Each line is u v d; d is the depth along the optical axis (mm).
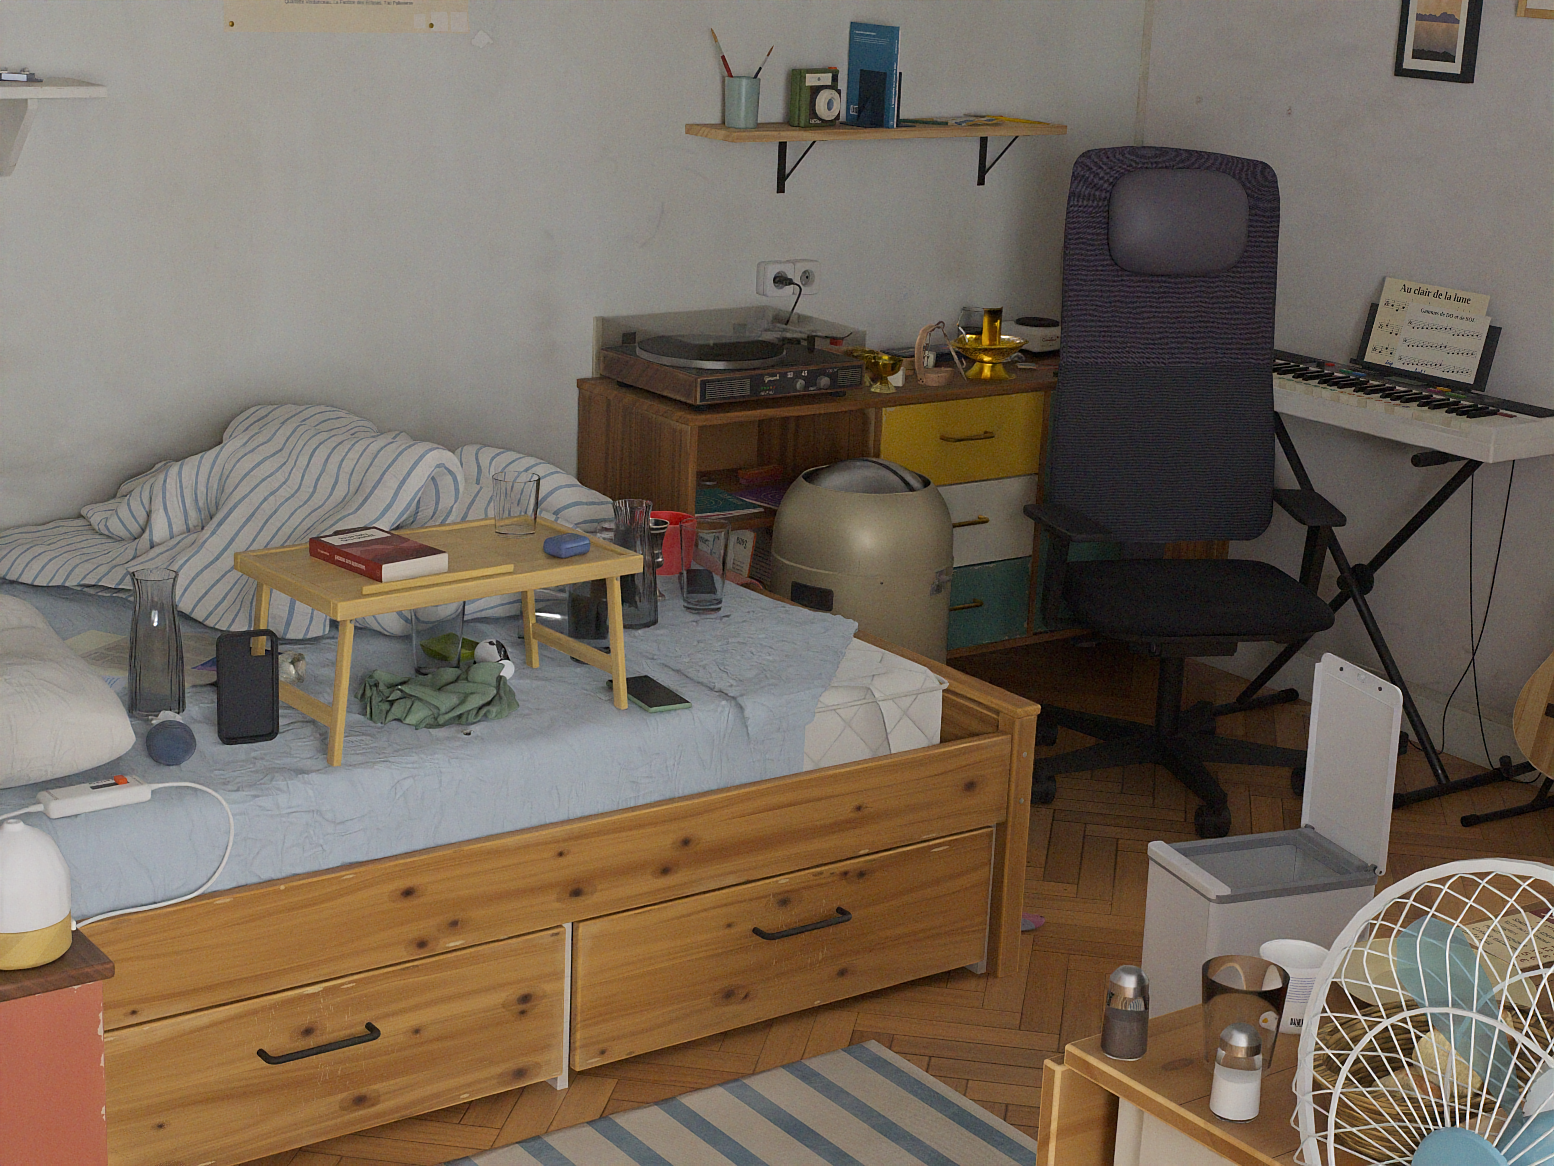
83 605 4078
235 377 4707
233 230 4634
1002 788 4053
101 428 4576
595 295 5132
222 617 3942
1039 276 5836
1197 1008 2314
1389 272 5361
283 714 3599
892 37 5217
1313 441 5595
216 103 4555
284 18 4589
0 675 3243
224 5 4516
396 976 3451
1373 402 4991
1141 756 5013
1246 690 5549
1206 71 5721
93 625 3983
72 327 4498
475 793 3491
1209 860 3476
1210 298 5022
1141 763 5017
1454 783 5110
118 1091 3240
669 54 5096
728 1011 3827
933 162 5568
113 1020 3206
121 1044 3226
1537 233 5043
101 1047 2711
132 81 4453
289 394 4781
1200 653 4883
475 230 4931
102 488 4605
